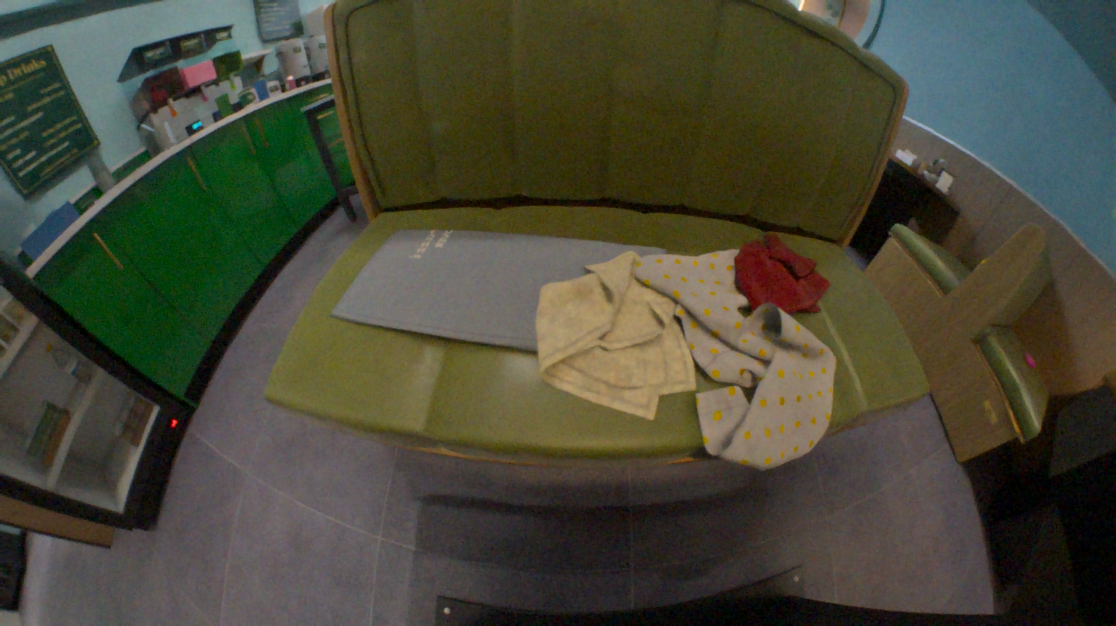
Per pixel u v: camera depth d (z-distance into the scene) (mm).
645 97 367
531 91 367
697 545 464
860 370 291
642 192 507
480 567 433
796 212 495
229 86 491
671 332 311
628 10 266
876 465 500
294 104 825
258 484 428
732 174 451
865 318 351
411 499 515
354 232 1240
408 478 547
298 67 901
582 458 251
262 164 766
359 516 462
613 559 457
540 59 327
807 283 404
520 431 253
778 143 393
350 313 321
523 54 322
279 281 995
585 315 308
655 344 294
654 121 395
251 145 643
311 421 278
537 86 360
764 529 463
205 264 559
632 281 368
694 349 303
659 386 275
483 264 387
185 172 363
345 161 1398
